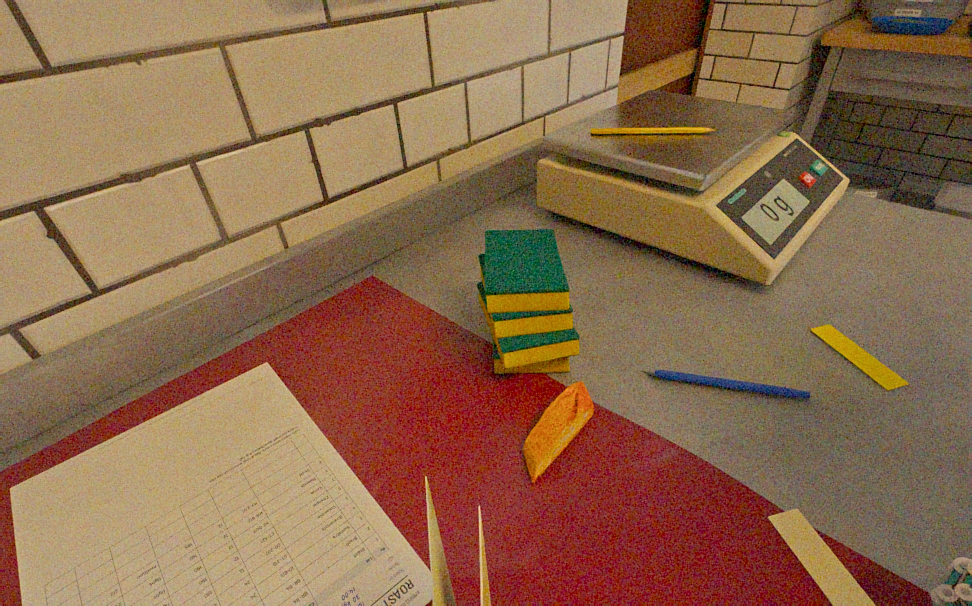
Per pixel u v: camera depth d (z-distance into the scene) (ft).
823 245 2.045
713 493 1.179
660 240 1.965
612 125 2.213
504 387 1.479
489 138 2.430
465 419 1.388
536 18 2.333
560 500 1.179
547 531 1.120
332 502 1.195
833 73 5.933
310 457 1.302
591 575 1.041
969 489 1.162
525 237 1.578
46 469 1.314
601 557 1.069
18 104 1.179
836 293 1.783
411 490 1.217
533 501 1.180
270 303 1.794
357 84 1.800
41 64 1.180
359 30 1.723
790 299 1.767
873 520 1.113
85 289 1.434
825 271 1.896
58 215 1.320
